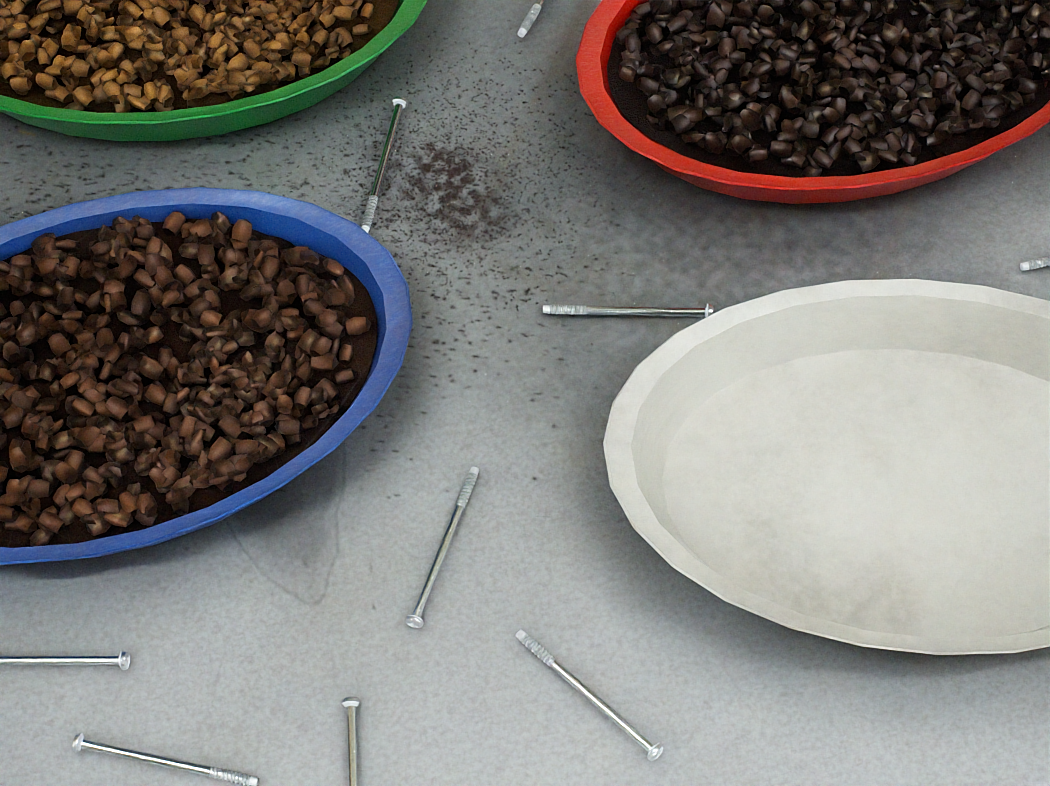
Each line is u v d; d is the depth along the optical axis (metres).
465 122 0.707
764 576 0.614
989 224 0.684
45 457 0.613
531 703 0.597
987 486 0.630
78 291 0.640
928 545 0.619
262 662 0.604
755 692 0.598
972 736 0.591
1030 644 0.574
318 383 0.623
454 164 0.696
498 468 0.637
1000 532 0.621
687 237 0.682
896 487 0.630
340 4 0.697
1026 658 0.603
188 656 0.605
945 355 0.653
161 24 0.696
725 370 0.642
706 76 0.675
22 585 0.617
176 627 0.610
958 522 0.623
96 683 0.601
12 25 0.692
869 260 0.677
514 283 0.673
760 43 0.682
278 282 0.643
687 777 0.585
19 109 0.675
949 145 0.671
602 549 0.622
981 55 0.686
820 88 0.675
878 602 0.610
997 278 0.673
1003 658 0.603
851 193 0.675
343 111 0.710
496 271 0.675
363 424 0.646
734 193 0.682
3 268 0.640
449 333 0.663
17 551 0.591
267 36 0.697
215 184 0.694
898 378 0.650
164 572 0.619
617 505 0.630
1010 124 0.677
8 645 0.607
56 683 0.601
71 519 0.605
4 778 0.586
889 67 0.678
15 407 0.610
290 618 0.611
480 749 0.590
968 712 0.594
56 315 0.639
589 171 0.696
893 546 0.619
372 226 0.685
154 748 0.590
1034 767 0.586
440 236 0.683
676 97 0.676
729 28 0.695
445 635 0.608
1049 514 0.624
